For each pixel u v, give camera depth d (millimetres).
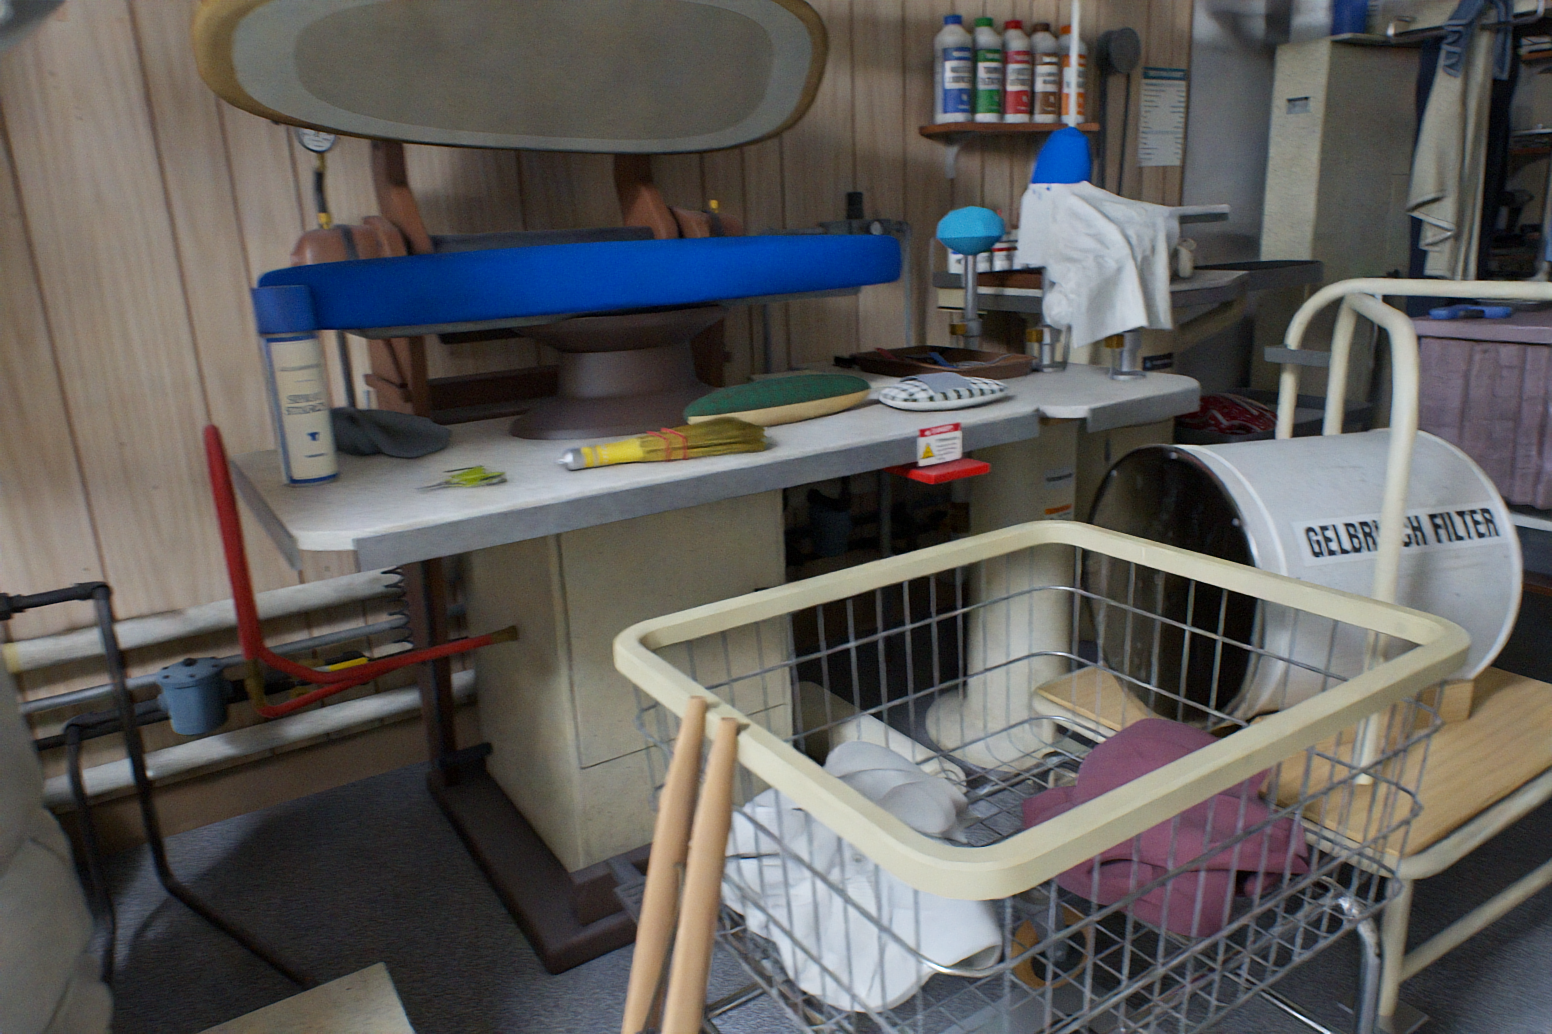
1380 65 3107
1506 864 1717
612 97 1729
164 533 1865
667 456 1353
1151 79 2955
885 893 936
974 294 2251
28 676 1799
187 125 1758
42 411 1732
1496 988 1453
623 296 1470
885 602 2538
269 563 1969
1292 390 1824
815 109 2397
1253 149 3262
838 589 1166
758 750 796
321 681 1525
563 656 1558
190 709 1801
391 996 1269
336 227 1664
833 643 2718
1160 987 1482
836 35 2387
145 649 1887
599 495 1245
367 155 1915
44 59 1640
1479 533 1362
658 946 886
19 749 937
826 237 1657
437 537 1151
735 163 2317
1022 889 649
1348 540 1312
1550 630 2607
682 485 1303
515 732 1831
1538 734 1420
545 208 2111
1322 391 3297
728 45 1767
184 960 1626
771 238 1624
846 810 708
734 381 2431
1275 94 3111
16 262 1673
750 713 1765
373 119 1564
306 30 1436
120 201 1730
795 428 1537
